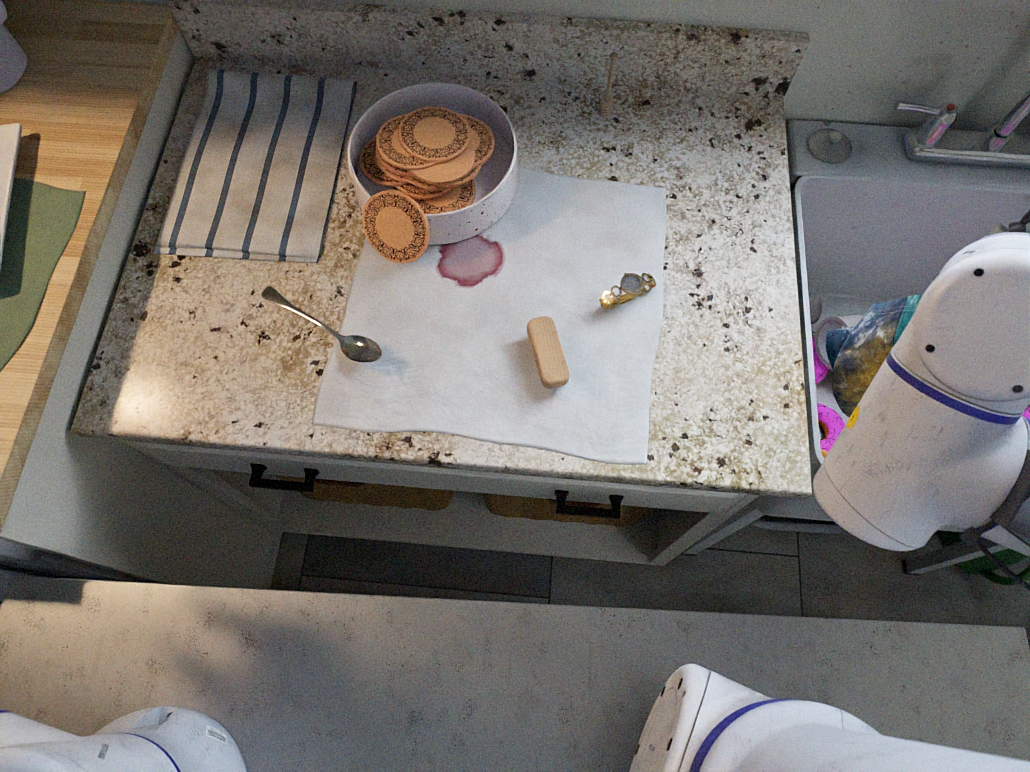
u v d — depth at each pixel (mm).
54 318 871
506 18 1028
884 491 555
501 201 988
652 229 1011
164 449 979
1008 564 1610
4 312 872
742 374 929
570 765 781
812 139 1140
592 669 818
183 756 708
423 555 1749
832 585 1723
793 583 1725
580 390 919
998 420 512
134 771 611
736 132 1077
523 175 1046
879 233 1226
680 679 615
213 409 910
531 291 974
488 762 782
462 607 843
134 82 1012
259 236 999
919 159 1121
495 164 1046
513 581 1726
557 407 911
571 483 959
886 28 1003
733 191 1037
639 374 928
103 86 1009
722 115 1090
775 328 954
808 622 837
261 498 1539
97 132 978
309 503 1660
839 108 1145
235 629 833
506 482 980
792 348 943
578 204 1027
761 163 1056
